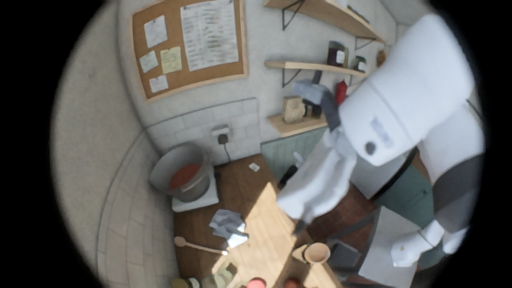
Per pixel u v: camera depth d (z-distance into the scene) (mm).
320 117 650
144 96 338
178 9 197
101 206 98
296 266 311
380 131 74
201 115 520
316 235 1051
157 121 438
